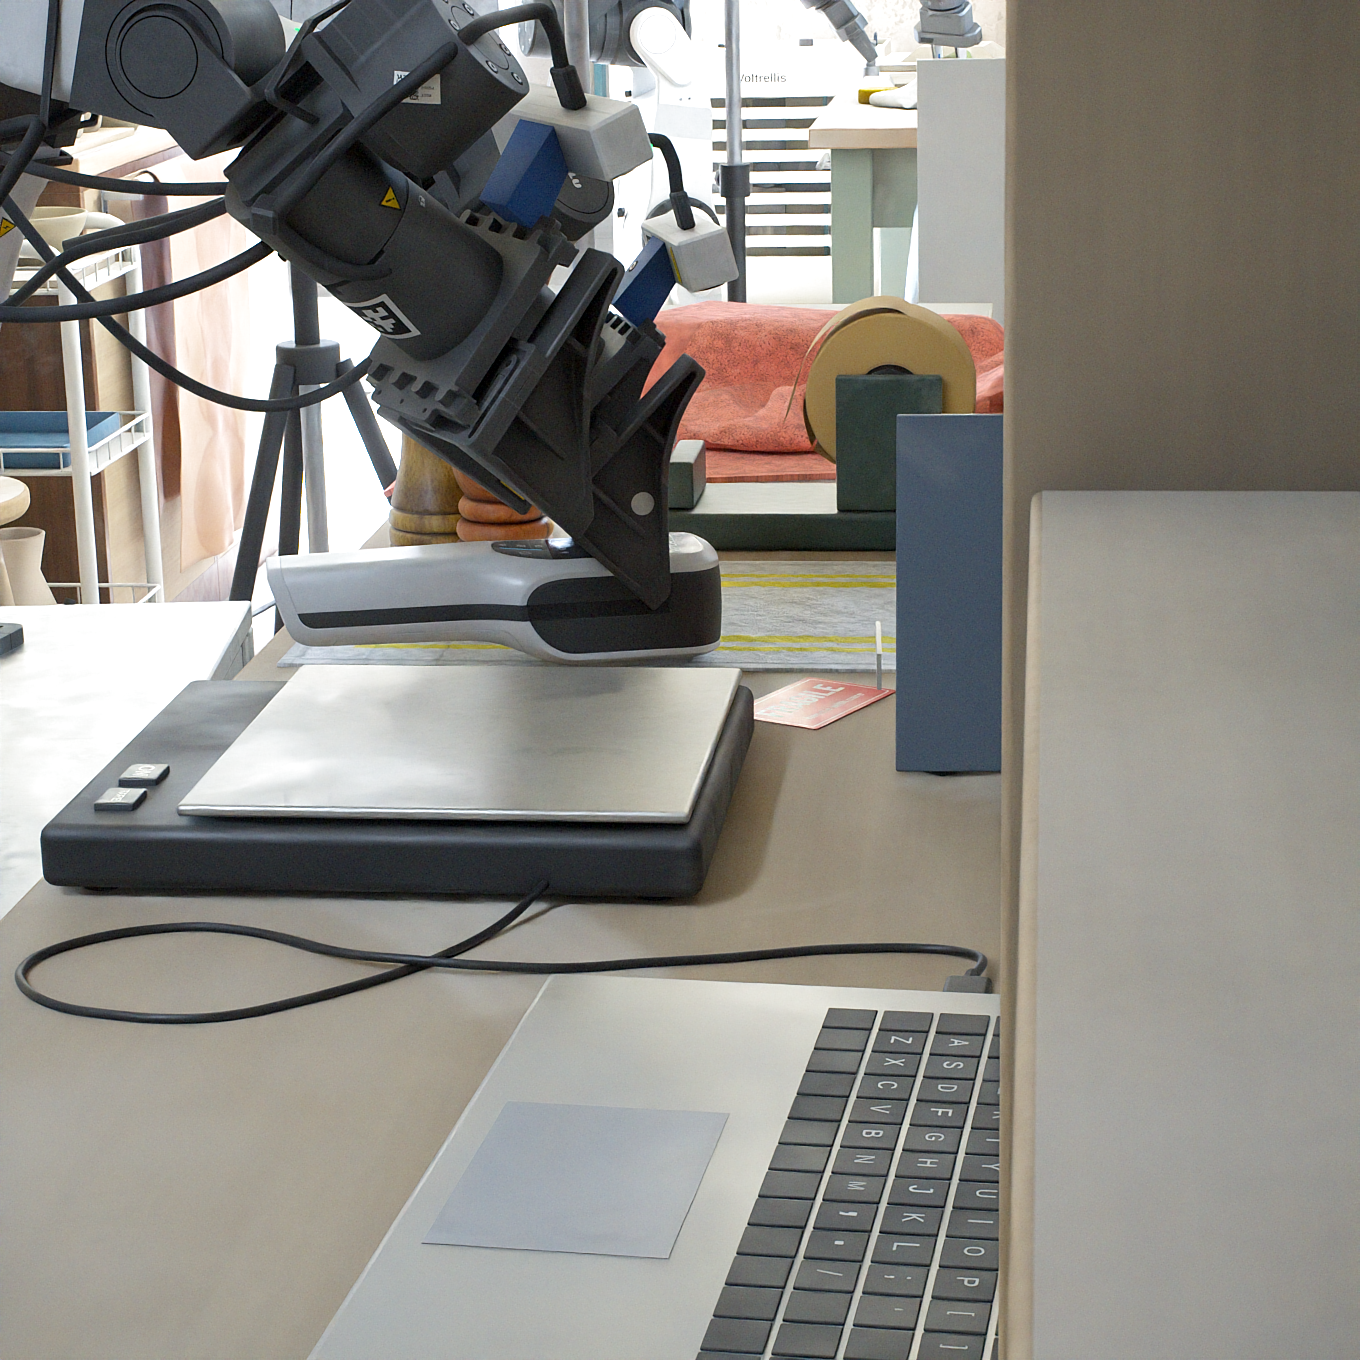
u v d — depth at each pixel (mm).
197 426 4953
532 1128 927
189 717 1329
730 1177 891
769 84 6491
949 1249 840
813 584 1657
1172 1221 258
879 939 1129
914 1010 1014
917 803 1286
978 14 6735
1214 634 445
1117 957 319
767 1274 828
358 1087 1005
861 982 1087
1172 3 521
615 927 1148
